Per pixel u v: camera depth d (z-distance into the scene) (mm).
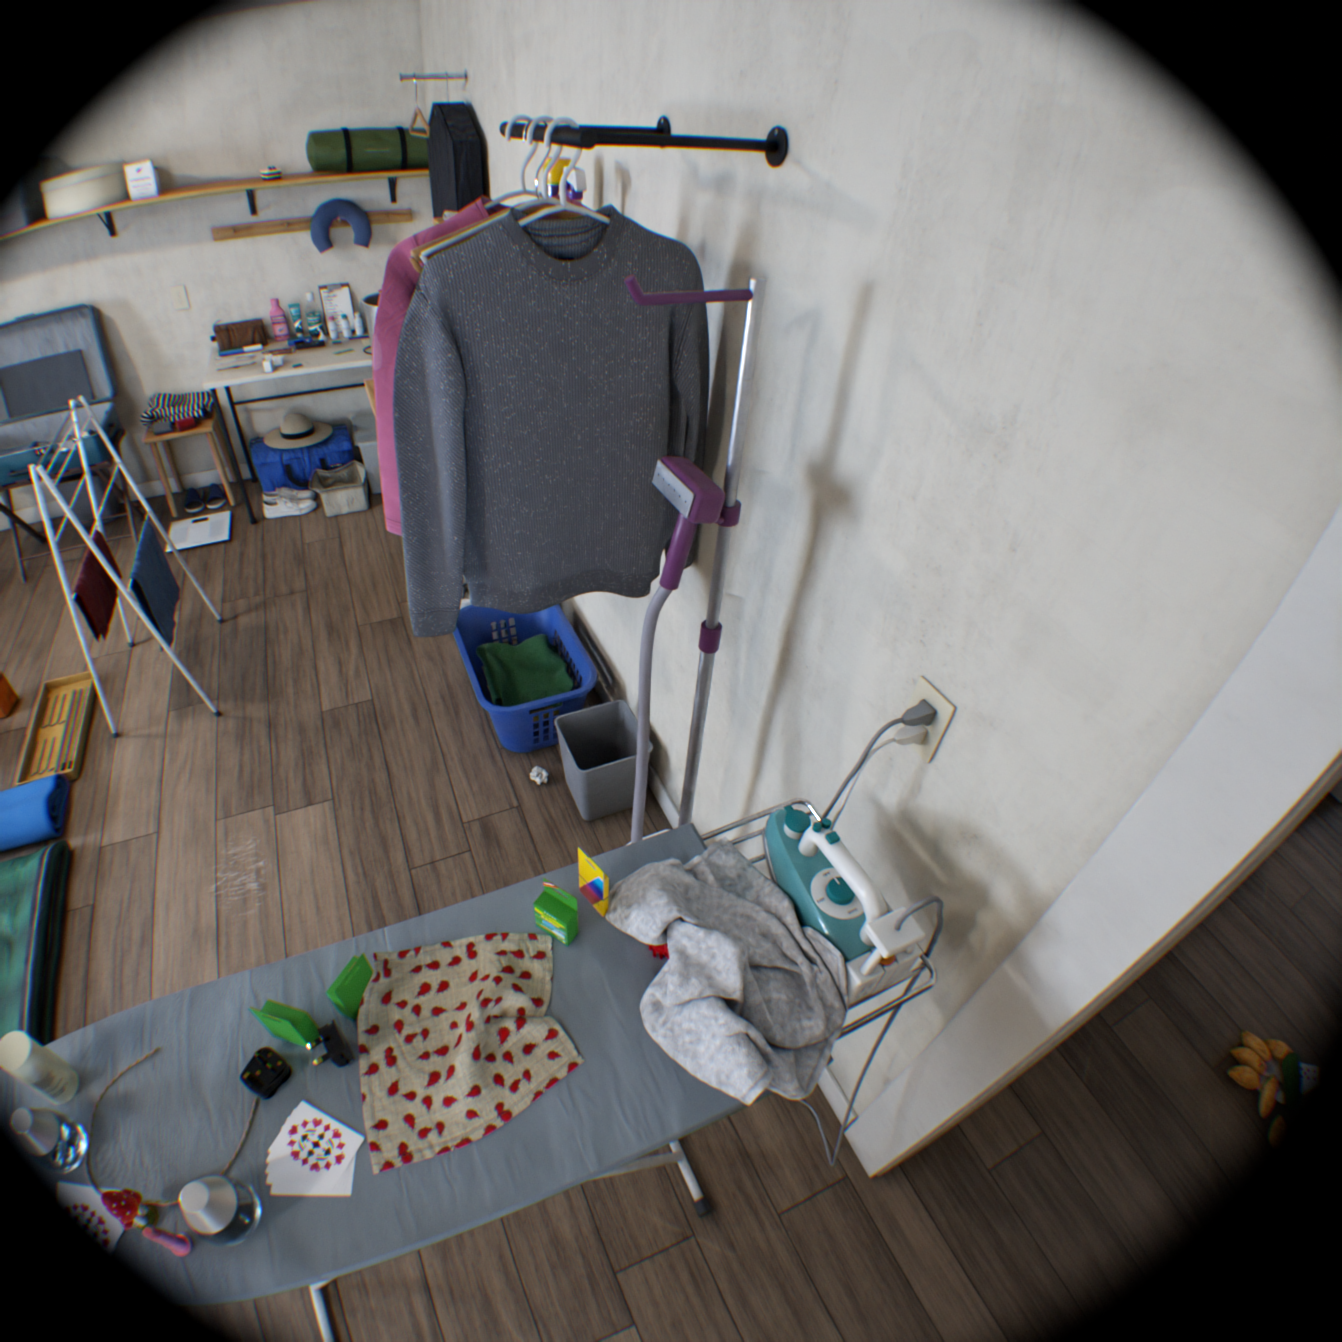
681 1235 1321
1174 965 1793
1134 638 653
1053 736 774
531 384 1081
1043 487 710
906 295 810
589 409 1154
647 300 791
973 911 966
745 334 873
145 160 2624
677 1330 1187
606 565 1372
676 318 1111
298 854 1969
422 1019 808
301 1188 657
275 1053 745
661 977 836
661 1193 1382
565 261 986
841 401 972
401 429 1058
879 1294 1235
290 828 2035
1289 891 1970
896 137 748
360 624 2788
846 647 1104
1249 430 505
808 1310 1215
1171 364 551
